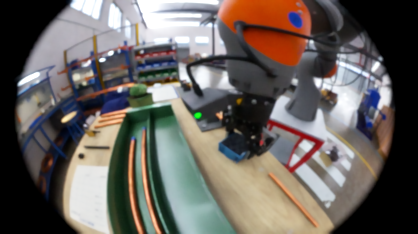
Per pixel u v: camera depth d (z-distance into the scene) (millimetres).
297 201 107
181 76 5061
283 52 85
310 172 728
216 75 5093
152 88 757
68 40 755
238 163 229
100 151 236
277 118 510
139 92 395
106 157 221
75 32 835
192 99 130
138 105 410
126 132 298
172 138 305
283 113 554
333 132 1201
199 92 129
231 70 137
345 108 2129
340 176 475
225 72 6040
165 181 185
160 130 336
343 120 1483
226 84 3576
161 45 1732
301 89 464
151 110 372
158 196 136
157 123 370
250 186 173
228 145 237
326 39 153
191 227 96
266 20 63
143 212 112
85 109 2000
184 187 176
